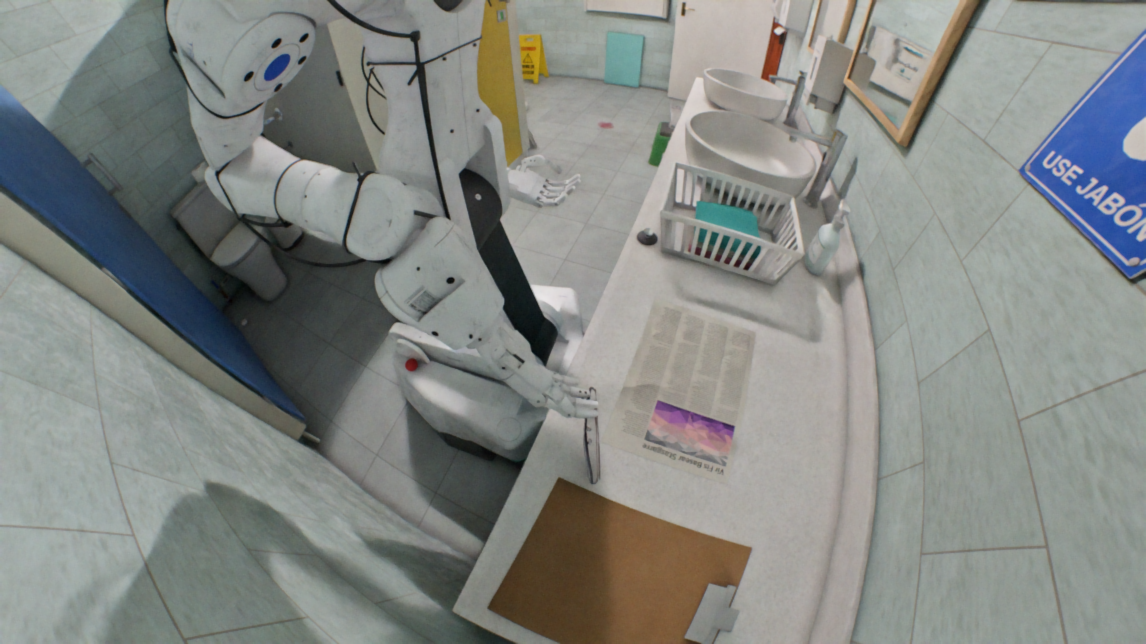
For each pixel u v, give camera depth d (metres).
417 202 0.320
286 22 0.138
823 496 0.421
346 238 0.287
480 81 1.452
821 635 0.268
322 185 0.292
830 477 0.437
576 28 2.968
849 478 0.414
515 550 0.415
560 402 0.345
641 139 2.470
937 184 0.335
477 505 1.072
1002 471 0.149
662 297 0.663
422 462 1.157
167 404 0.350
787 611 0.321
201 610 0.112
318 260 1.820
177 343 0.539
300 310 1.594
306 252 1.878
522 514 0.447
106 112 0.566
